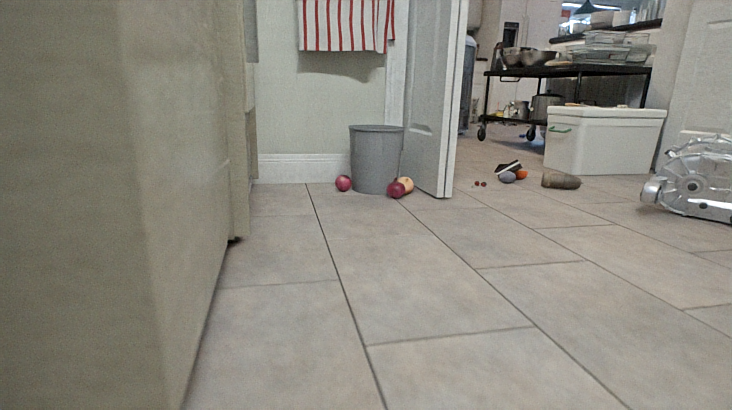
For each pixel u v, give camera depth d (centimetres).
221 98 88.2
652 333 73.8
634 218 144.5
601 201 166.9
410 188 166.2
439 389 58.4
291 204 149.7
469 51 389.6
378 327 73.3
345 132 183.9
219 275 91.7
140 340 37.2
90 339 36.2
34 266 33.5
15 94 30.0
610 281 94.3
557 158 232.0
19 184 31.6
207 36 71.4
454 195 169.8
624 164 225.7
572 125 218.9
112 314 36.0
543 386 59.6
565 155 225.5
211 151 71.4
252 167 174.1
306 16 160.4
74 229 33.4
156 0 39.7
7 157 31.0
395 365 63.2
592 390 59.0
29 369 35.7
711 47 202.7
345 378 60.0
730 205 137.9
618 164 224.7
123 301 35.9
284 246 109.6
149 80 36.5
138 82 33.4
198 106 60.3
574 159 219.5
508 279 93.8
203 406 54.0
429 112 163.8
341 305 80.4
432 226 129.5
